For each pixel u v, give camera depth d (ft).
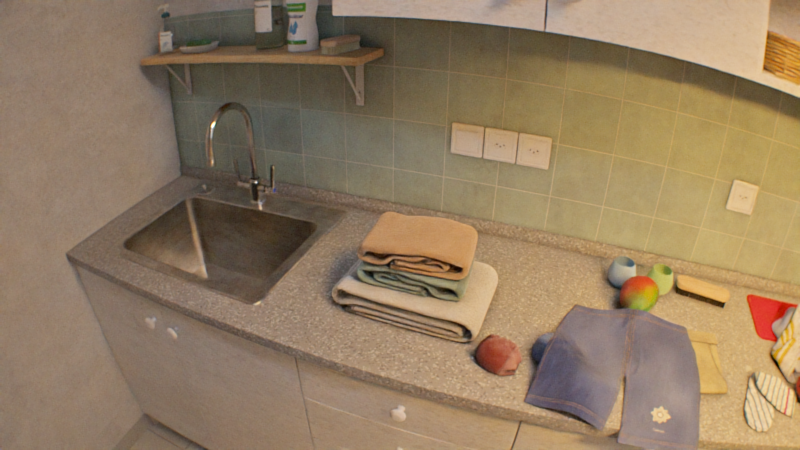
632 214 3.923
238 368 3.766
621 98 3.499
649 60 3.255
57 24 3.303
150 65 4.711
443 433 3.213
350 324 3.420
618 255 4.126
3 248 3.265
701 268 3.844
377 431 3.479
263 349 3.477
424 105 4.167
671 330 3.183
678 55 2.241
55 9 3.211
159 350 4.241
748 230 3.510
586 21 2.368
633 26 2.273
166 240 4.902
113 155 4.521
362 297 3.397
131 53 4.380
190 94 5.035
